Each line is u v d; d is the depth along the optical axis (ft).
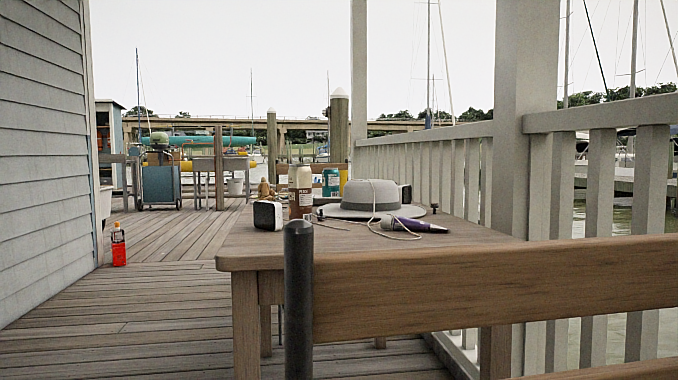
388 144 8.633
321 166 7.949
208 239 14.747
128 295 8.994
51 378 5.693
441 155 5.845
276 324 7.420
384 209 3.937
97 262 11.240
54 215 9.171
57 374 5.795
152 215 20.543
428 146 6.610
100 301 8.638
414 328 0.953
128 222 18.522
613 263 1.032
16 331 7.216
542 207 3.872
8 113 7.683
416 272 0.925
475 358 4.985
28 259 8.235
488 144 4.578
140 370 5.883
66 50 9.893
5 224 7.536
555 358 3.516
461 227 3.401
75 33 10.361
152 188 21.868
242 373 2.683
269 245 2.802
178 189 23.187
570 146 3.374
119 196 21.276
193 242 14.263
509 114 3.857
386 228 3.292
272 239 2.994
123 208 23.268
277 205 3.273
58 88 9.504
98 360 6.182
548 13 3.724
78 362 6.140
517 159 3.799
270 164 39.918
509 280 0.979
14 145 7.827
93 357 6.271
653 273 1.065
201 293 9.078
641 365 1.145
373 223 3.505
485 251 0.953
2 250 7.448
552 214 3.497
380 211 3.932
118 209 22.836
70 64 10.013
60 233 9.418
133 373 5.804
